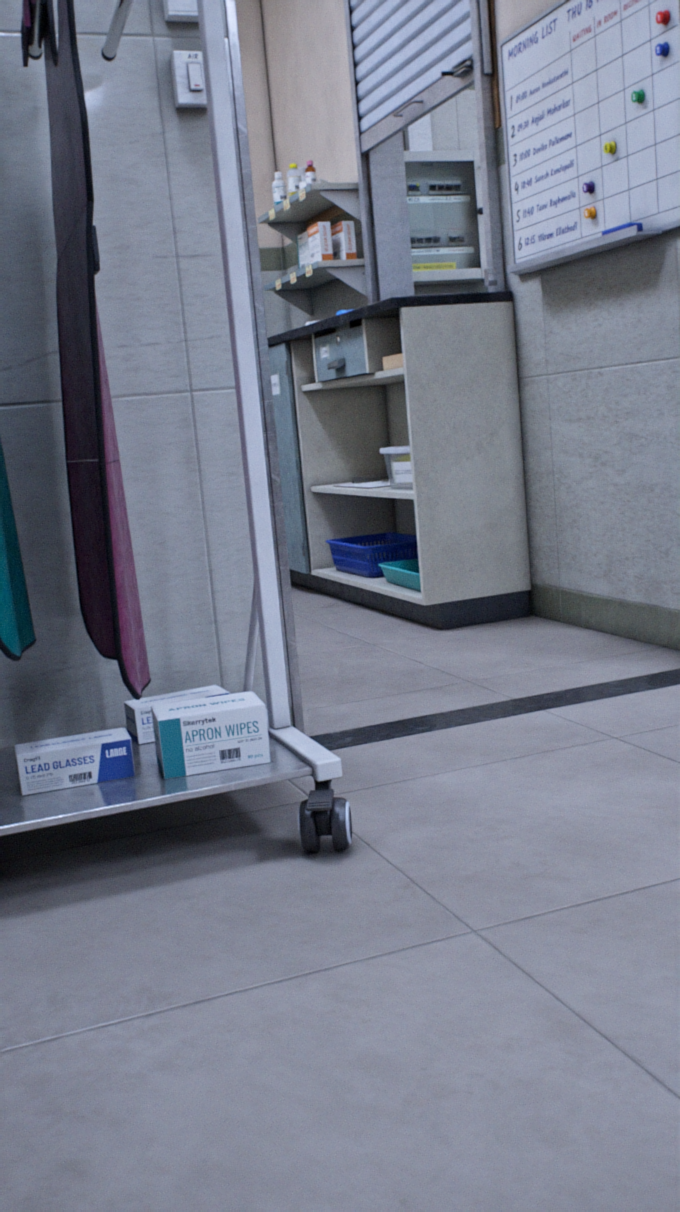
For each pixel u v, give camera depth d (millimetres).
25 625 1677
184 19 2018
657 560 2911
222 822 1917
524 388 3402
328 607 4035
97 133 2001
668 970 1297
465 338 3352
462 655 3053
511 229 3312
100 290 2032
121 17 1809
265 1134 1061
